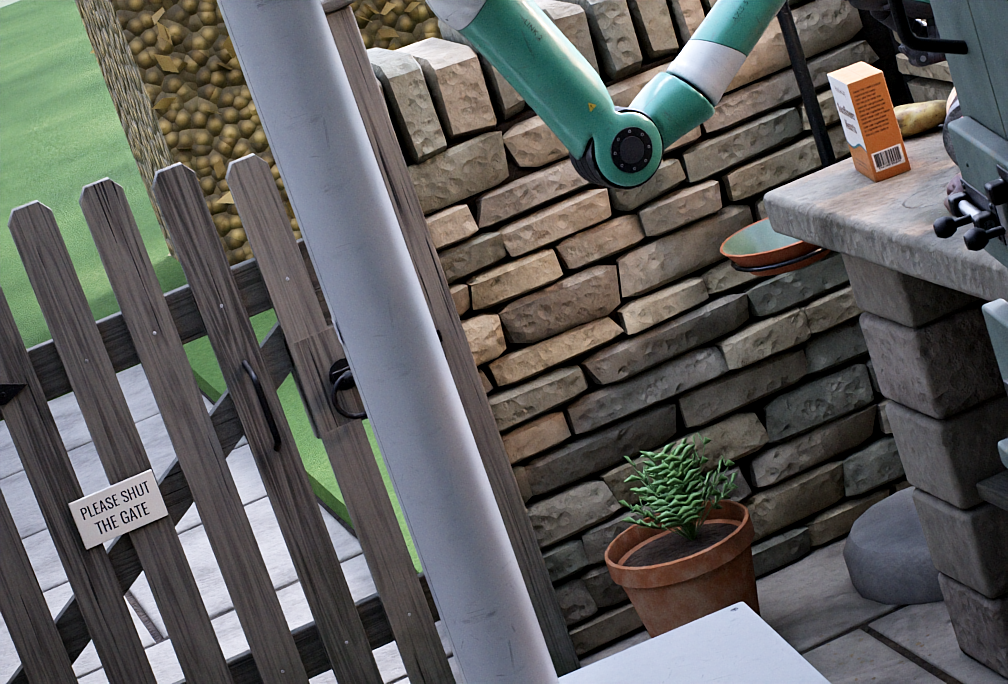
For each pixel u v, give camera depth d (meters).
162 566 4.393
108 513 4.345
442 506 3.500
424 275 4.449
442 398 3.481
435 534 3.514
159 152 8.195
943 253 3.538
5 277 9.448
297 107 3.361
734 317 4.709
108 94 12.861
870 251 3.770
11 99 13.820
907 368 3.998
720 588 4.422
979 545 4.020
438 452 3.483
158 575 4.393
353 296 3.428
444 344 4.478
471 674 3.578
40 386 4.287
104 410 4.324
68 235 9.805
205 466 4.389
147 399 7.425
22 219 4.238
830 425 4.807
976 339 3.966
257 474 6.417
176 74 7.957
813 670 3.631
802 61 4.381
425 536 3.523
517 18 3.425
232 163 4.325
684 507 4.439
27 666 4.353
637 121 3.503
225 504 4.409
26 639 4.345
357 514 4.480
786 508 4.802
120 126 11.815
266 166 4.342
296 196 3.411
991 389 3.986
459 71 4.487
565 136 3.502
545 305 4.602
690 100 3.532
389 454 3.502
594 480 4.702
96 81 13.423
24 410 4.285
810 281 4.742
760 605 4.689
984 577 4.034
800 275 4.736
